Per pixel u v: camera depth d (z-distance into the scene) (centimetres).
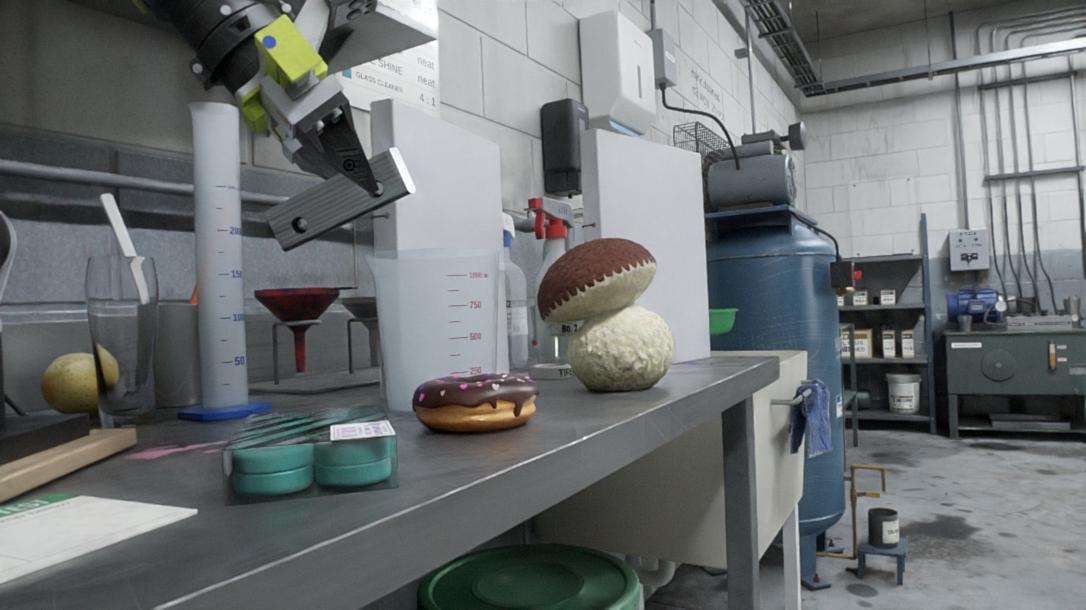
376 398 72.3
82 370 63.5
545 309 71.0
